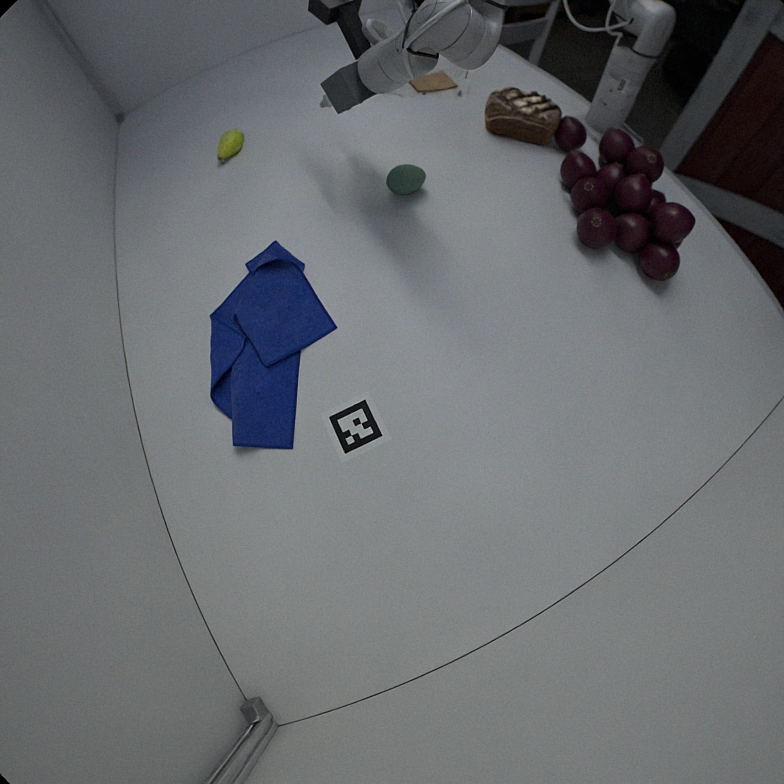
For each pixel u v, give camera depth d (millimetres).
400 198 597
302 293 543
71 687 182
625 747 144
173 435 499
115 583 310
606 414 470
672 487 433
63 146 483
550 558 423
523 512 443
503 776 173
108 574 308
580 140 572
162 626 340
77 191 519
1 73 267
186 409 510
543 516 439
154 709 248
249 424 480
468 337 514
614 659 239
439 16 236
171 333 550
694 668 170
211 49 810
